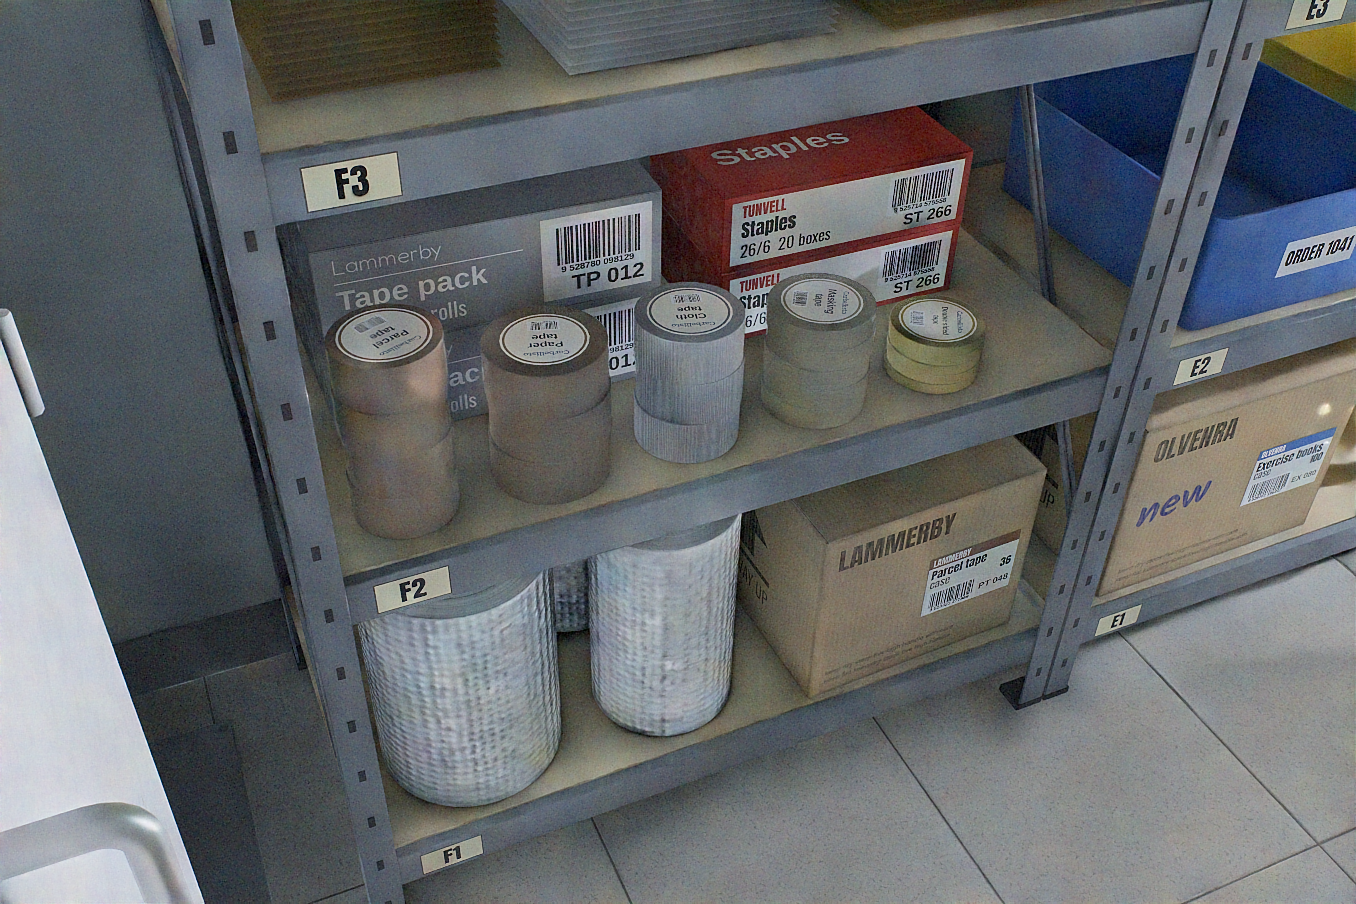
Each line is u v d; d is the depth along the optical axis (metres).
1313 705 1.807
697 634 1.474
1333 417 1.742
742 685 1.634
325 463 1.311
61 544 0.679
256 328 0.991
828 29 1.115
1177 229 1.354
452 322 1.295
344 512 1.256
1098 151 1.563
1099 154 1.562
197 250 1.455
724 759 1.583
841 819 1.653
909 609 1.603
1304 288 1.545
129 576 1.671
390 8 0.987
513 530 1.243
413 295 1.261
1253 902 1.574
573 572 1.632
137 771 0.752
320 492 1.104
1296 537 1.862
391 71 1.018
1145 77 1.763
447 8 1.007
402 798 1.499
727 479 1.304
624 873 1.589
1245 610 1.942
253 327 0.990
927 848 1.623
